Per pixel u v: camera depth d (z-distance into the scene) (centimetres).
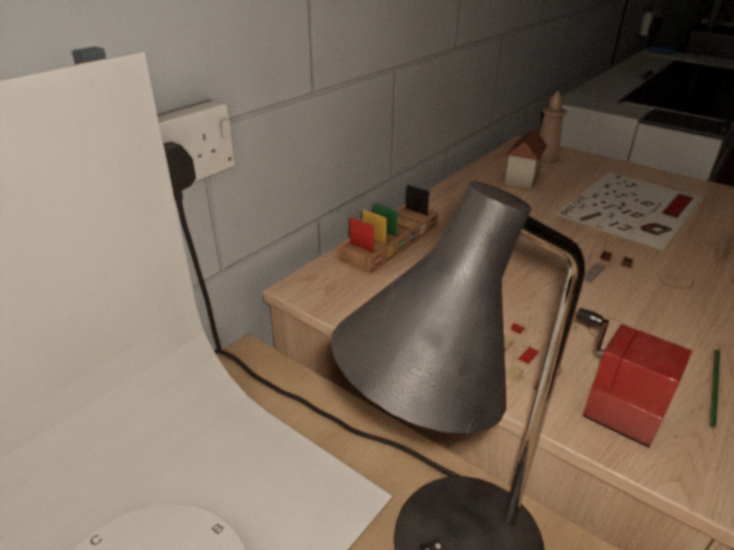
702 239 102.4
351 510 61.8
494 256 33.4
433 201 115.0
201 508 58.6
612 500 62.8
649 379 58.1
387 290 37.2
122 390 67.0
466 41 118.8
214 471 66.0
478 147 142.5
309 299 85.8
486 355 34.7
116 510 61.1
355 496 63.3
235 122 76.5
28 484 59.0
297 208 93.6
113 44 59.2
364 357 35.0
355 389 85.7
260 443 69.6
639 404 60.2
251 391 77.5
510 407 67.3
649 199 116.5
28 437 59.3
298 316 84.4
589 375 71.9
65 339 59.4
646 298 86.4
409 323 34.3
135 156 58.5
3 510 56.9
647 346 60.8
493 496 61.3
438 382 33.6
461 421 34.1
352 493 63.7
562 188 120.9
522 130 162.7
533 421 49.3
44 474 60.1
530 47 146.6
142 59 55.3
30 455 59.4
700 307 84.5
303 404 75.5
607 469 59.8
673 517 56.9
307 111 87.2
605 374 61.3
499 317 35.4
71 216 55.2
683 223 107.6
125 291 63.5
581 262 39.4
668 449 61.9
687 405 67.5
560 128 129.9
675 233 104.2
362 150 102.6
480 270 33.7
